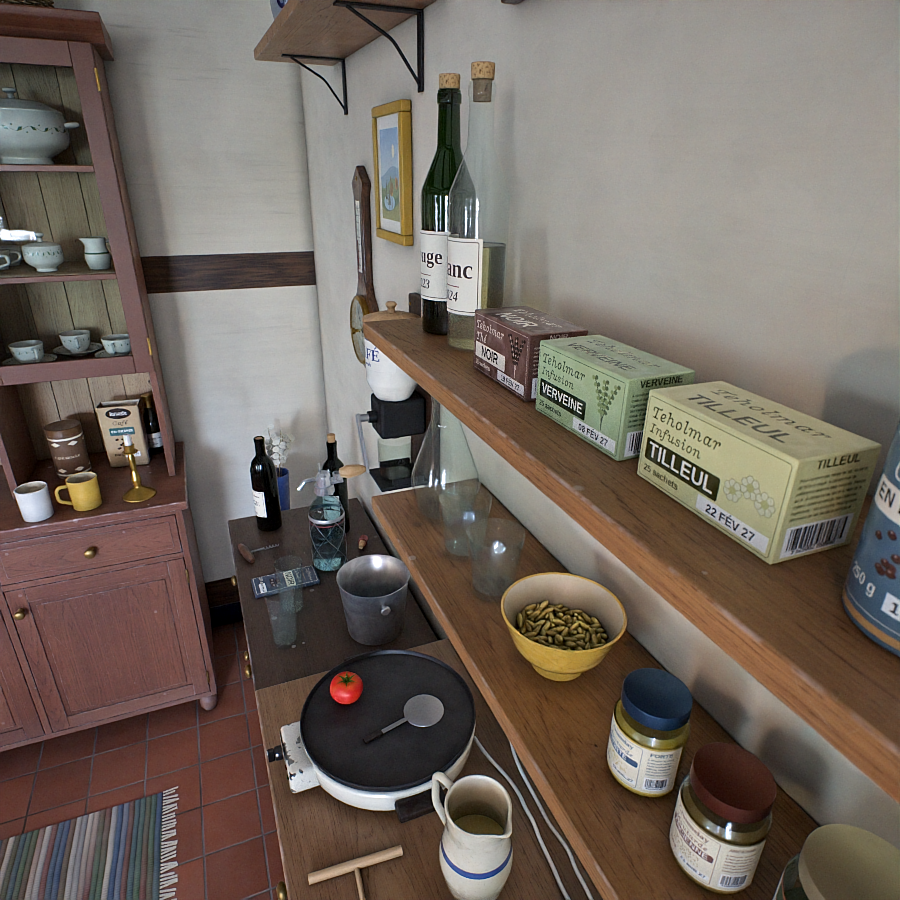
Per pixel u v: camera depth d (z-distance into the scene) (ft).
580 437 1.748
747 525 1.228
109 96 5.968
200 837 6.026
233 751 6.919
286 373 7.796
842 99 1.395
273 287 7.337
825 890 1.197
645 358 1.696
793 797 1.824
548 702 2.140
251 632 4.850
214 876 5.695
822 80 1.430
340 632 4.862
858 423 1.472
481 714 3.898
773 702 1.841
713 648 2.044
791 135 1.521
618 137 2.104
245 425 7.855
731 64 1.649
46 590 6.092
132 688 6.883
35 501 5.738
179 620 6.774
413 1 3.260
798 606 1.079
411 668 3.928
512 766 3.559
